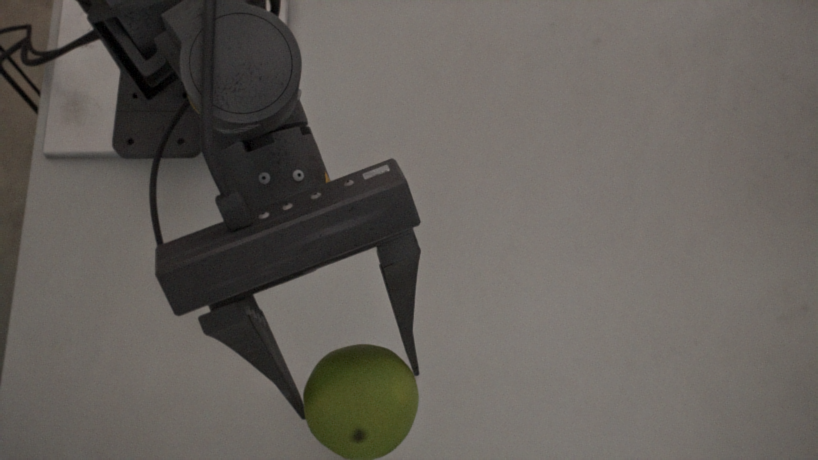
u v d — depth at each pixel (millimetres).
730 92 856
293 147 578
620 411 781
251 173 573
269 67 511
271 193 572
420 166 849
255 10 512
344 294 819
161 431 792
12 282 1577
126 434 793
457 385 793
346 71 878
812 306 799
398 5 896
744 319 798
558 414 782
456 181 843
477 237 828
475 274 819
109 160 863
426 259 824
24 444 794
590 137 850
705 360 790
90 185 857
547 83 867
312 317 814
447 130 858
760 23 875
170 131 632
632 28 879
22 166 1636
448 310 811
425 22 889
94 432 794
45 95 885
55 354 814
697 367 788
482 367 796
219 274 502
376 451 613
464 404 788
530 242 825
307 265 509
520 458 774
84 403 801
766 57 865
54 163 865
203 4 509
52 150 857
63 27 892
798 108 849
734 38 871
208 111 491
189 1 511
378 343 805
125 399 801
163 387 802
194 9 508
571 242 823
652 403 782
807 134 842
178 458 785
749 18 876
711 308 802
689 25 877
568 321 804
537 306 809
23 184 1626
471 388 791
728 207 826
